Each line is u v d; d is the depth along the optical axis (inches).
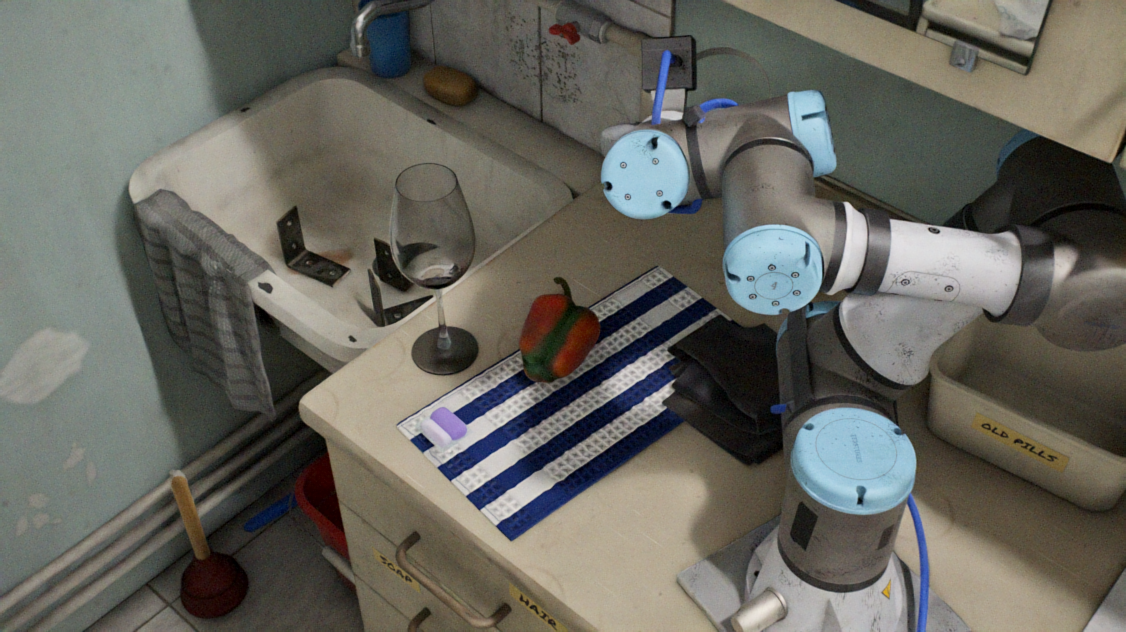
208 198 69.68
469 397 51.05
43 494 75.12
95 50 63.49
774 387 50.57
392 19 69.43
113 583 83.53
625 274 56.22
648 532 46.55
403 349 53.09
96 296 70.86
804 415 40.47
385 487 51.94
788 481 39.64
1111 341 34.13
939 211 54.88
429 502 47.83
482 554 46.89
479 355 52.82
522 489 47.79
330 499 83.26
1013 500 47.55
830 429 38.92
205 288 64.40
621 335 53.43
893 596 42.04
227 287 62.15
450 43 71.36
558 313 50.36
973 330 50.51
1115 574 45.37
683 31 59.26
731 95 59.38
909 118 53.30
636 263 56.72
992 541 46.28
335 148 74.70
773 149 34.94
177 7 65.86
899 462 38.03
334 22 74.44
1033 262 33.24
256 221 72.56
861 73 53.70
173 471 82.28
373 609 61.24
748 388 50.51
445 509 47.44
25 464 72.98
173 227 62.97
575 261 56.84
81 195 66.91
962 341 49.74
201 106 69.99
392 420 50.38
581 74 65.21
